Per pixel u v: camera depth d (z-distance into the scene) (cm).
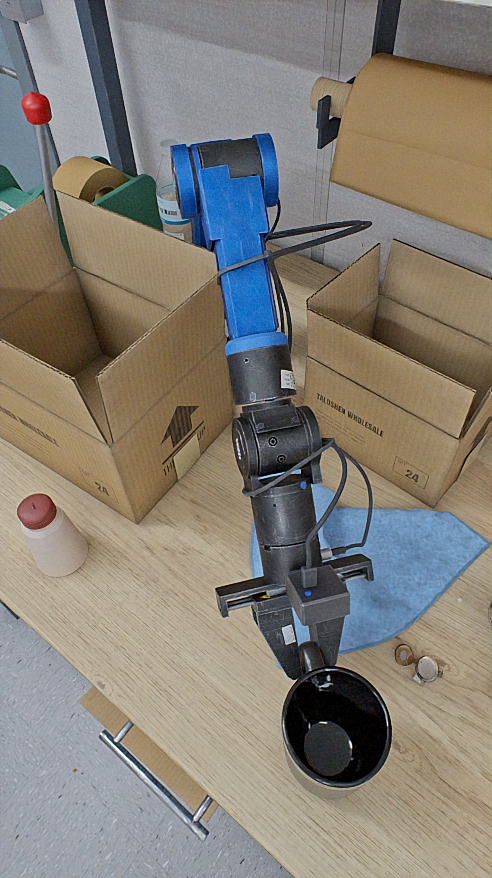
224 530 71.9
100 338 89.4
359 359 64.1
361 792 54.3
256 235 51.0
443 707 58.5
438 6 71.4
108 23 99.9
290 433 50.8
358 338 61.7
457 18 71.0
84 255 76.9
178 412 68.8
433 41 74.0
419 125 61.0
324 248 105.7
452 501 73.3
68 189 97.3
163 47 100.1
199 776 55.6
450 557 68.3
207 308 62.8
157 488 72.9
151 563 69.5
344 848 51.8
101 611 66.0
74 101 123.0
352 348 63.6
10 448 81.4
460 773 55.0
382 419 68.5
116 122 110.0
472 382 76.2
